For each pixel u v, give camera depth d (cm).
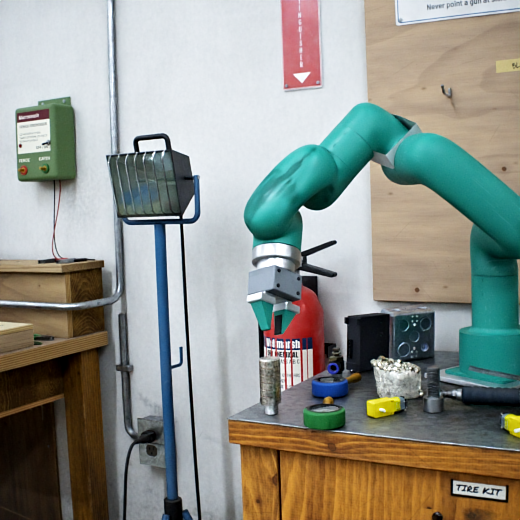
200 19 184.5
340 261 172.0
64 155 202.2
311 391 129.3
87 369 198.1
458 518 100.6
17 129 205.0
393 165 122.8
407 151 117.4
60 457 218.6
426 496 102.5
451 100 155.2
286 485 112.9
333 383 123.9
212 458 192.8
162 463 194.3
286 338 163.4
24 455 224.6
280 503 114.4
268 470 114.2
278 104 176.3
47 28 208.6
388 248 164.3
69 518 219.1
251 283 120.6
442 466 99.3
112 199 201.7
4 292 200.4
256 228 117.9
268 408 115.3
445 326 161.5
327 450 107.2
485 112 152.1
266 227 117.5
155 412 200.4
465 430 103.6
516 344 127.0
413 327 150.2
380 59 161.7
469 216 117.7
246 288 184.2
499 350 126.9
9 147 218.8
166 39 189.7
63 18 205.5
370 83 163.3
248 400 186.3
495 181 117.1
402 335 149.6
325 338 175.2
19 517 228.1
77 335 193.4
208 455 193.4
